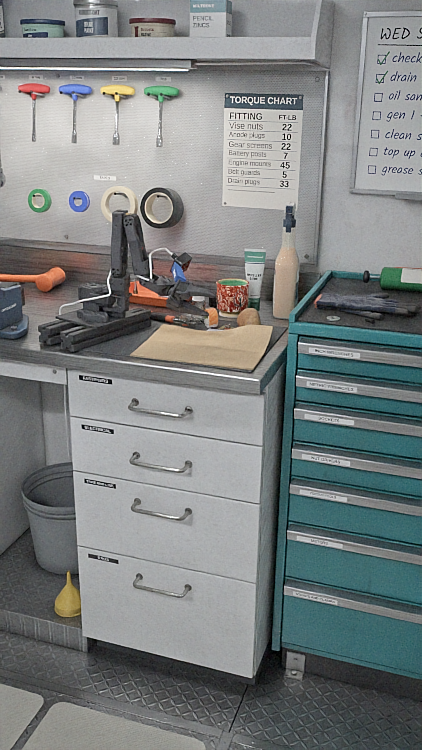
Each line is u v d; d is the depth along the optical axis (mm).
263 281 2120
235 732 1842
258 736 1832
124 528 1863
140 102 2056
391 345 1623
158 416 1722
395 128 1884
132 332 1834
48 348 1724
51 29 1946
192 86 1997
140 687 1975
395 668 1912
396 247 1989
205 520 1778
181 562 1843
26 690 1959
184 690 1967
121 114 2084
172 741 1812
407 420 1648
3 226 2323
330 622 1905
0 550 2384
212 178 2064
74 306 2051
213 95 1987
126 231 1671
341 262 2049
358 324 1643
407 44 1812
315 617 1914
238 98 1969
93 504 1868
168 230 2156
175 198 2053
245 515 1738
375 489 1746
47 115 2154
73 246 2267
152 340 1767
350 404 1689
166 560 1855
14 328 1782
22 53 1923
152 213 2125
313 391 1706
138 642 1977
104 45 1849
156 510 1813
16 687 1968
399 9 1800
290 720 1880
